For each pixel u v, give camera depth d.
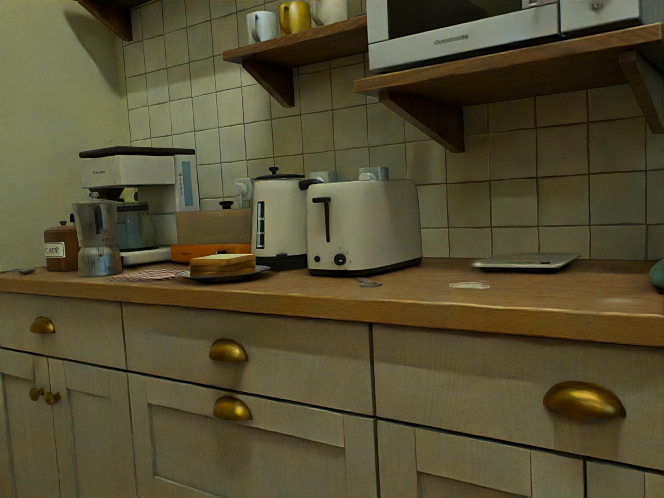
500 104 1.382
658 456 0.761
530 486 0.860
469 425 0.904
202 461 1.269
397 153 1.545
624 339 0.751
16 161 1.870
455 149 1.406
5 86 1.842
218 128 1.893
